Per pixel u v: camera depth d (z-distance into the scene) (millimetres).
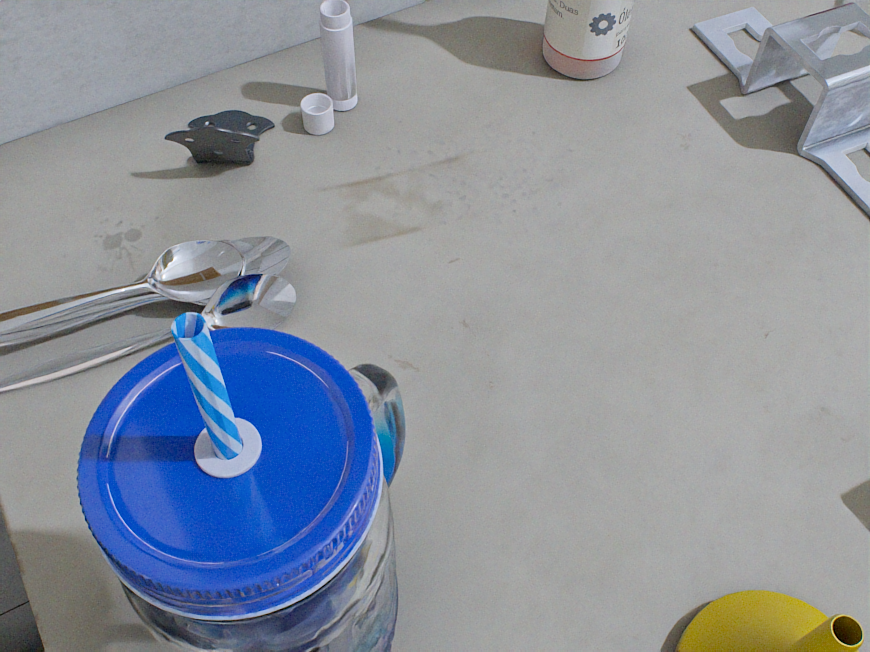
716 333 420
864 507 372
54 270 435
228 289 412
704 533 365
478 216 459
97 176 470
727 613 331
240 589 207
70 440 384
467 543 361
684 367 409
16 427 387
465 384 403
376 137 490
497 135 492
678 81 519
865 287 437
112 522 215
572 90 513
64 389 398
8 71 459
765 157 485
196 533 215
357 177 473
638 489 375
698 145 490
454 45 534
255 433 228
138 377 237
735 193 470
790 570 357
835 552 361
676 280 437
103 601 346
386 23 544
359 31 540
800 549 361
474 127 495
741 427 392
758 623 319
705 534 364
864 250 450
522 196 467
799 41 468
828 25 476
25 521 363
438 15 550
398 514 367
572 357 411
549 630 342
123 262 439
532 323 422
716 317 425
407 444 385
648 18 551
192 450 227
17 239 446
